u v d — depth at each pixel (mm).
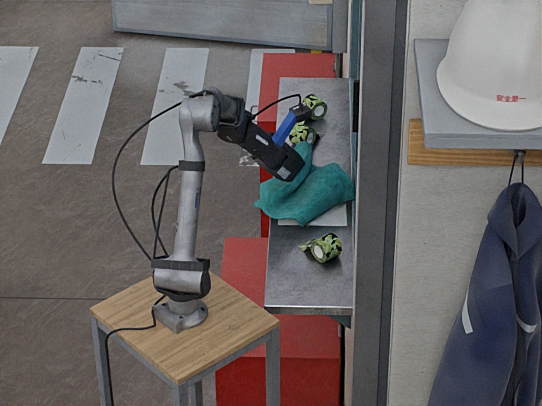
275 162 3130
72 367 4214
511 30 2007
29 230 4846
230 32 6033
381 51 2280
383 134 2375
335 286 2958
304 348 3670
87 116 5527
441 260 2535
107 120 5499
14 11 6366
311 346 3677
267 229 4438
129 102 5622
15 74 5838
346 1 3852
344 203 3232
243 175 5138
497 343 2448
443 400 2600
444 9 2233
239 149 5298
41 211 4947
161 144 5335
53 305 4478
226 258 4022
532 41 1999
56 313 4442
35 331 4365
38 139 5378
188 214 2771
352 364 2742
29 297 4516
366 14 2241
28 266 4663
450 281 2563
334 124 3546
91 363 4229
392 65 2295
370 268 2549
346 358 3483
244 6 5942
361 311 2610
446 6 2230
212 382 4148
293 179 3212
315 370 3668
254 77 5792
